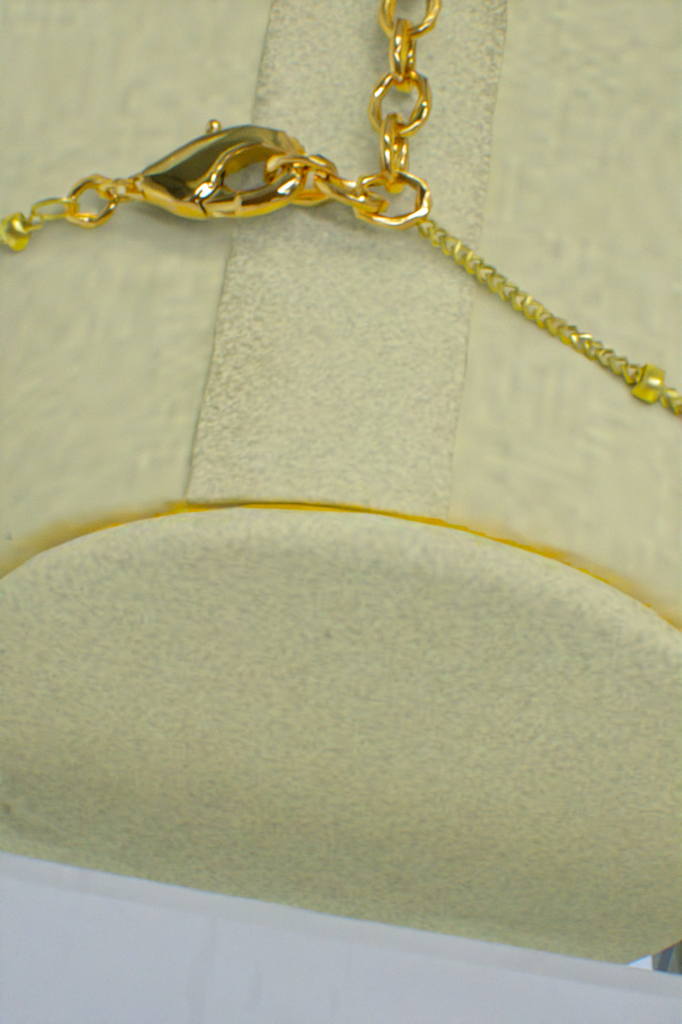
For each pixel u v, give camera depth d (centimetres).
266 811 20.9
